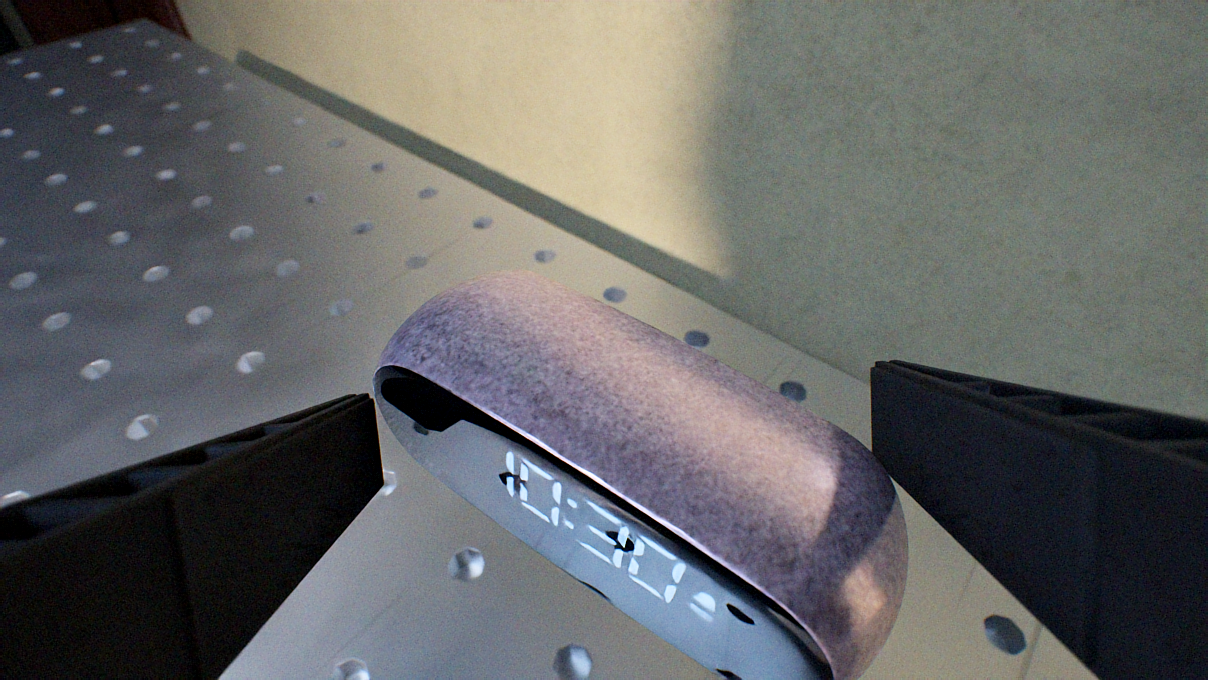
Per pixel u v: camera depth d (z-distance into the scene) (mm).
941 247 354
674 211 470
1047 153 297
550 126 508
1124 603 57
